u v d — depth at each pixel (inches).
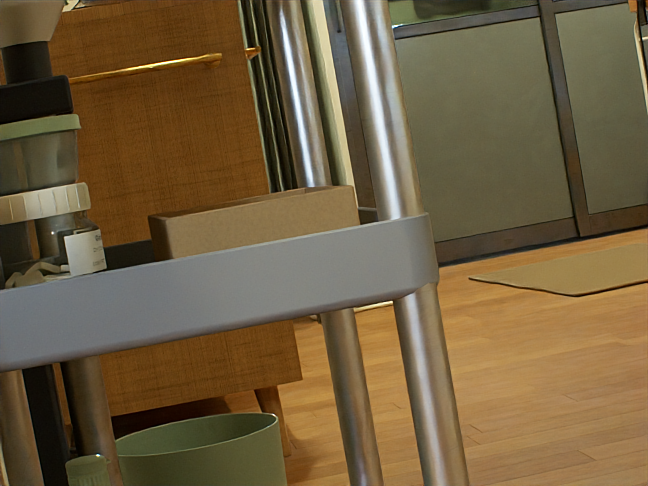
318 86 212.33
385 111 31.34
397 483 88.08
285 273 31.02
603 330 132.84
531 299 164.27
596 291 159.21
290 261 31.03
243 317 30.91
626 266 177.61
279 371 99.89
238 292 30.88
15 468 41.91
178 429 62.33
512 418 101.22
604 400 101.61
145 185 98.32
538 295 166.73
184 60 96.39
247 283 30.90
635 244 200.07
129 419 129.10
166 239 36.29
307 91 42.95
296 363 100.05
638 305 144.58
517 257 215.63
